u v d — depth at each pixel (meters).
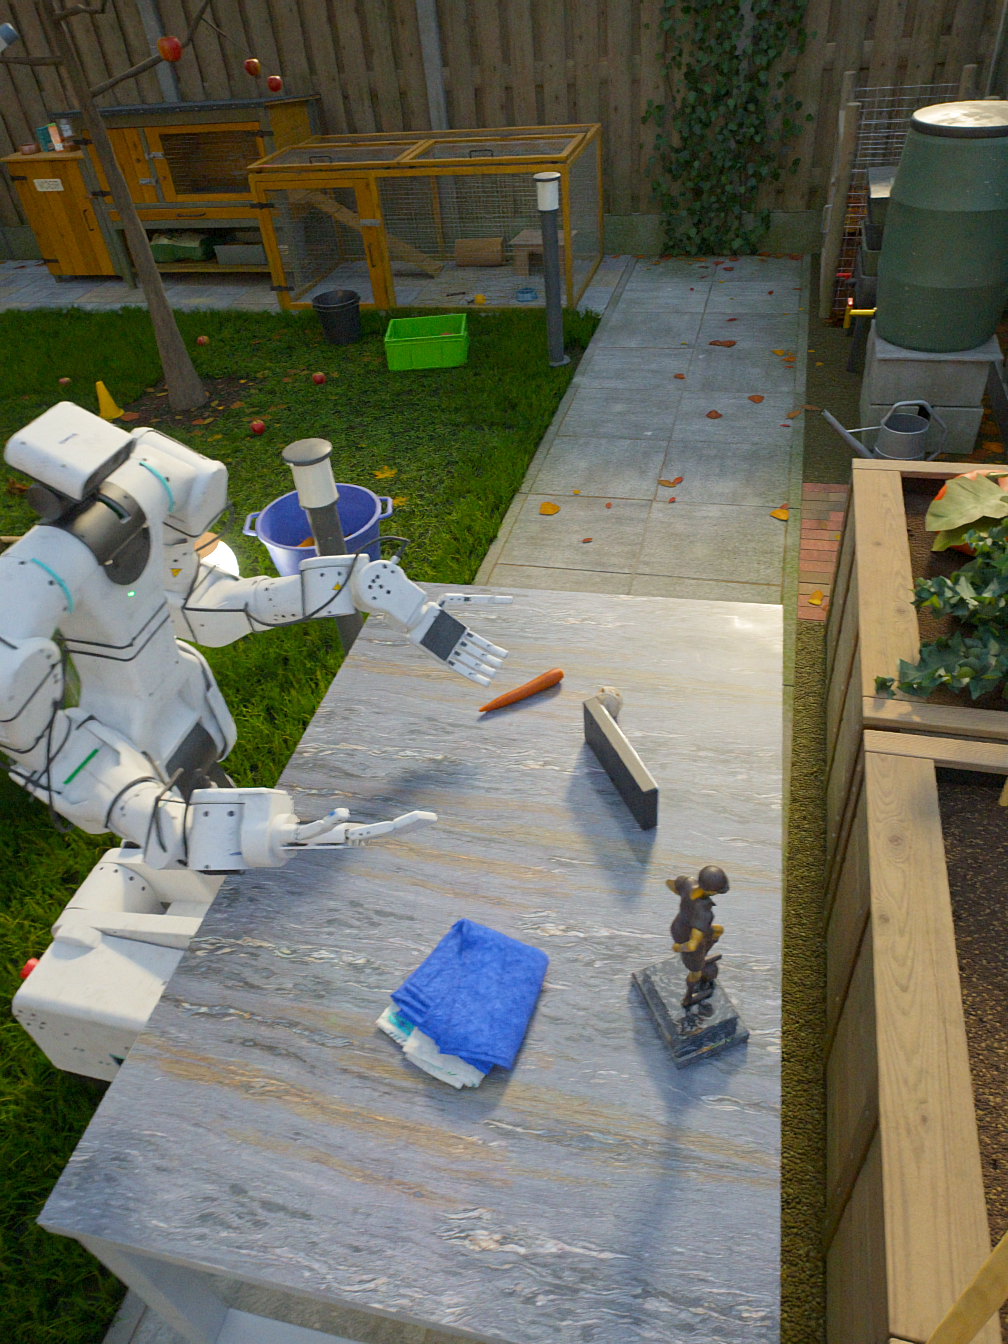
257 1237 1.021
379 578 1.495
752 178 5.347
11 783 2.401
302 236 5.937
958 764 1.657
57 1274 1.662
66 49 3.654
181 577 1.536
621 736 1.444
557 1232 1.000
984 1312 0.830
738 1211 1.001
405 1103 1.121
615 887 1.336
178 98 5.956
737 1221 0.993
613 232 5.828
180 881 1.883
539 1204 1.023
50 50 6.009
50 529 1.137
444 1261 0.988
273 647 3.033
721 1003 1.136
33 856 2.346
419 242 6.182
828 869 2.085
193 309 5.605
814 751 2.479
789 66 5.050
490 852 1.403
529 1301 0.953
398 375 4.688
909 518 2.392
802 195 5.422
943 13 4.728
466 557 3.290
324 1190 1.053
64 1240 1.677
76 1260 1.651
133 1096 1.157
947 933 1.393
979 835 1.615
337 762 1.579
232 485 3.924
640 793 1.367
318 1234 1.019
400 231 6.166
